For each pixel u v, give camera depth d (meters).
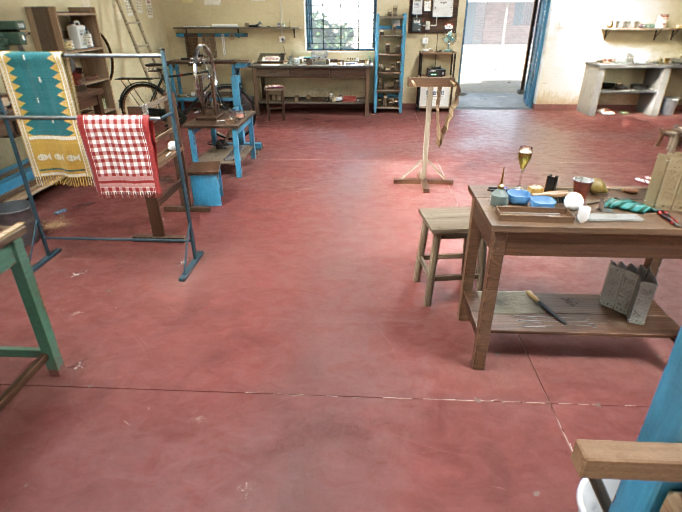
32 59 2.735
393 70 7.919
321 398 2.144
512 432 1.967
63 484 1.756
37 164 3.022
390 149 6.025
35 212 3.210
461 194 4.533
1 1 4.462
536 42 8.449
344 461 1.843
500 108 8.552
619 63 7.713
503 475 1.785
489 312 2.155
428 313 2.746
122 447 1.905
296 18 7.947
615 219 1.972
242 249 3.494
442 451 1.883
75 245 3.562
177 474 1.793
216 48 8.223
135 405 2.108
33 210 3.200
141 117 2.694
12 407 2.100
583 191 2.115
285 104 8.593
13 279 3.109
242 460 1.848
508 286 3.013
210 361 2.373
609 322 2.321
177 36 8.147
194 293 2.948
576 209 2.062
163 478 1.778
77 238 3.286
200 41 8.185
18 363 2.363
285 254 3.420
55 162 3.036
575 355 2.407
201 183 4.166
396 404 2.110
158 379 2.258
